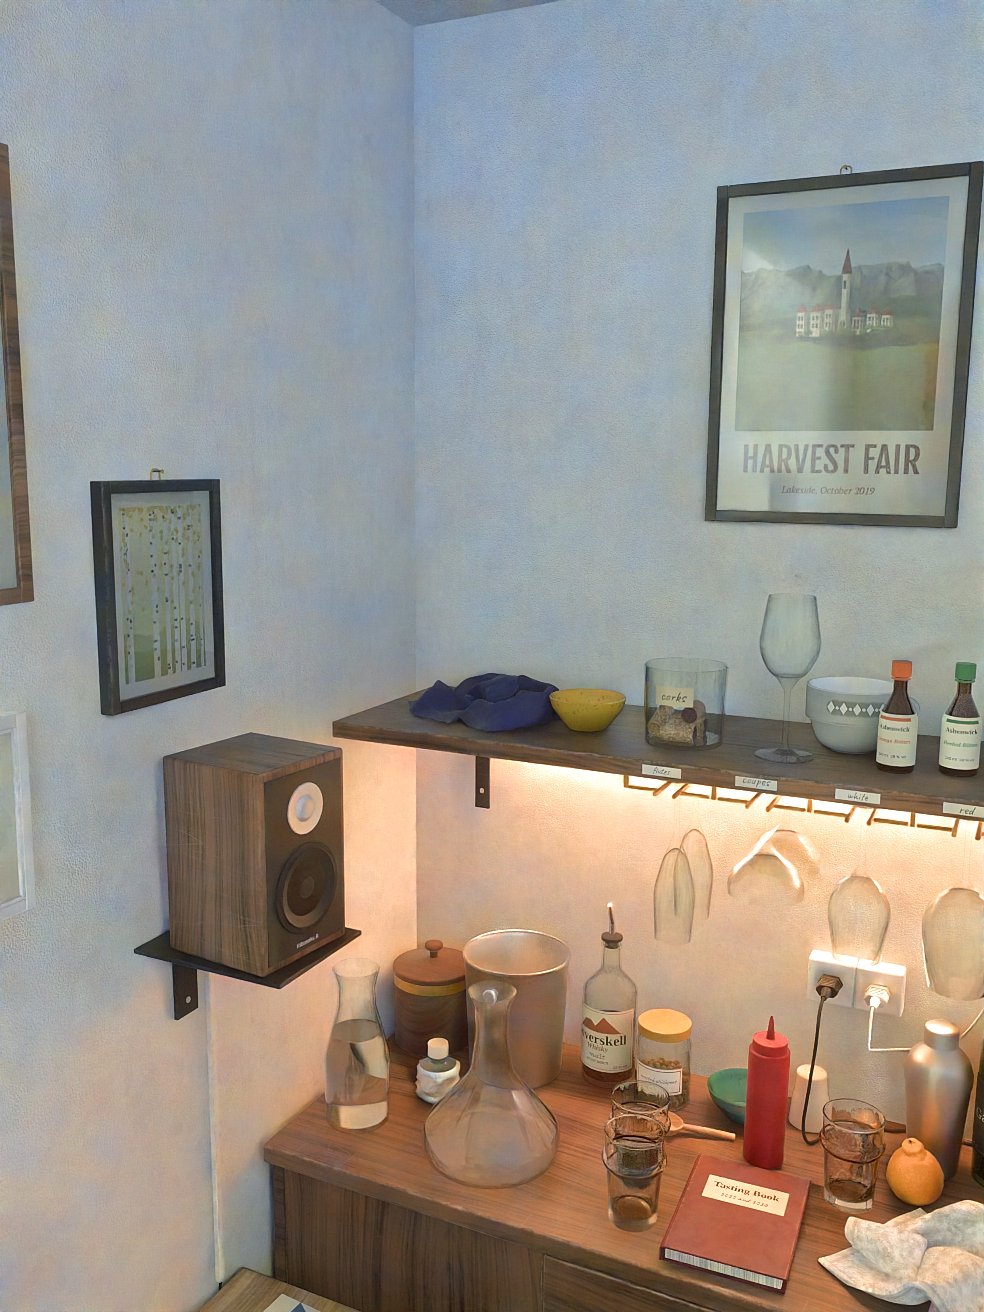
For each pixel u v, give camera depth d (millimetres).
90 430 1259
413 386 1873
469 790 1943
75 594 1258
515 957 1883
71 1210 1327
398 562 1874
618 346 1719
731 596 1699
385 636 1856
